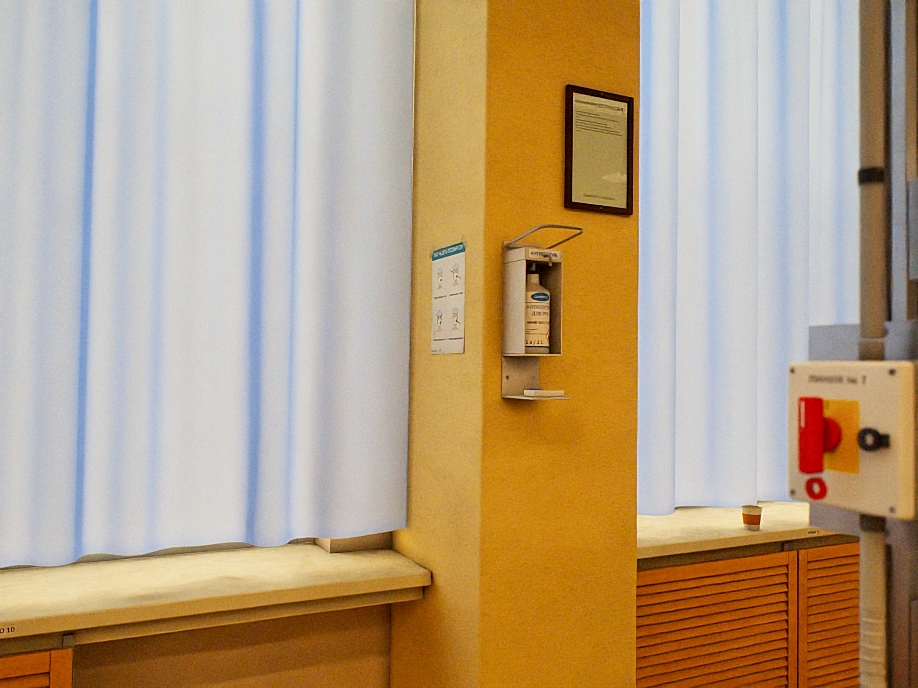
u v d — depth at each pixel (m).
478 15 2.046
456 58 2.157
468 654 1.999
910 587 0.762
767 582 2.799
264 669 2.301
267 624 2.308
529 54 2.056
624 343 2.176
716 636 2.689
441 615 2.146
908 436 0.681
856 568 3.015
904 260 0.774
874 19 0.756
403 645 2.376
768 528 2.860
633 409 2.185
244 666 2.275
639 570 2.554
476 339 2.007
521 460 2.017
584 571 2.098
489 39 2.005
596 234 2.141
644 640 2.547
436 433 2.207
